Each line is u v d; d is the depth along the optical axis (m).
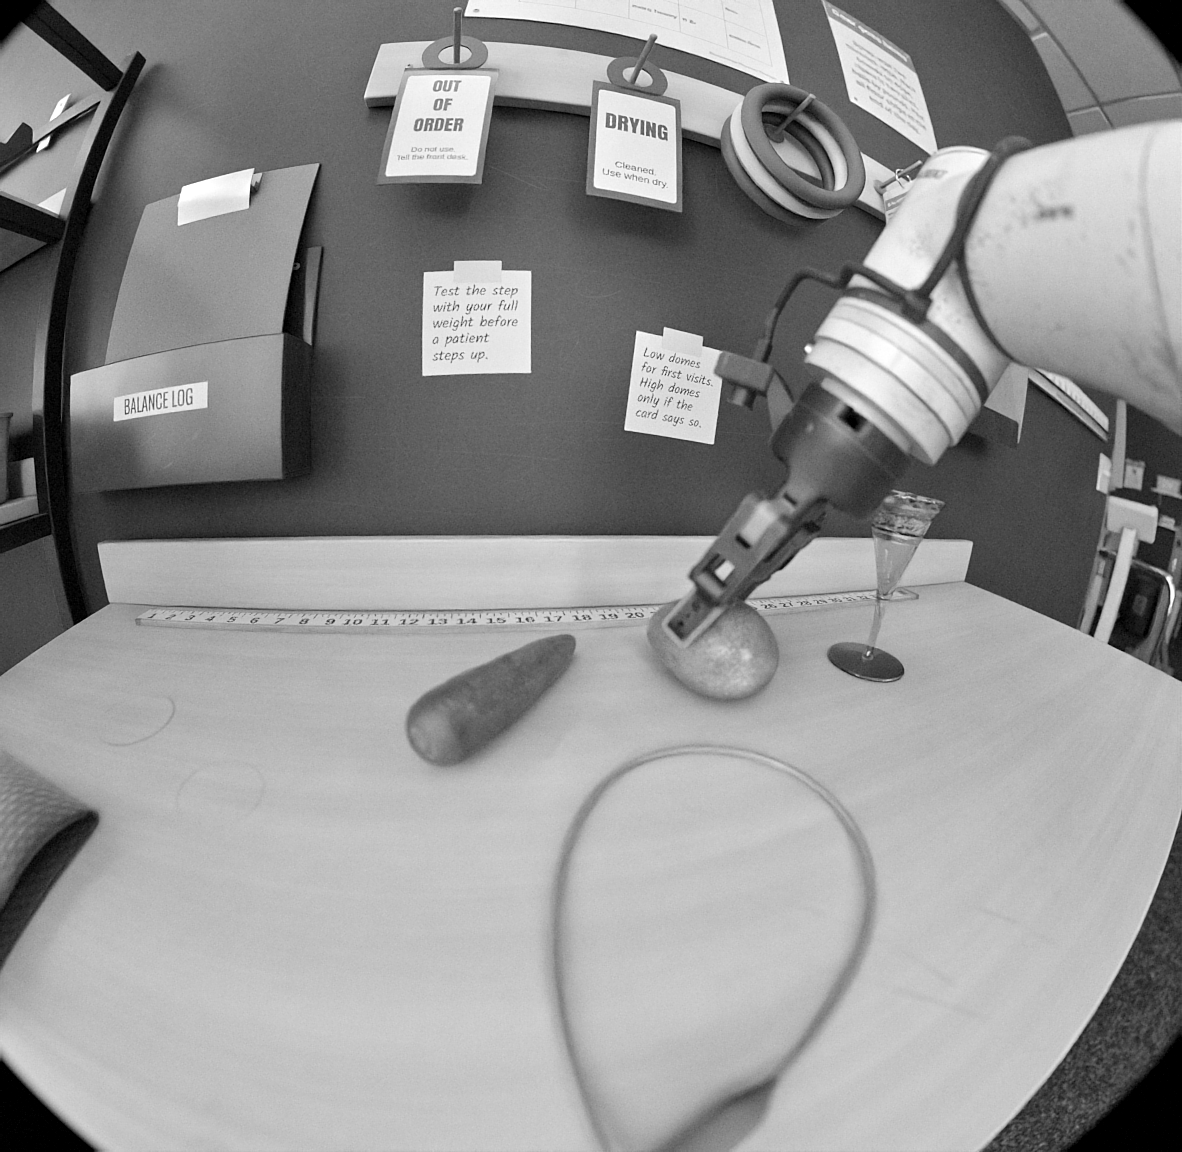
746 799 0.189
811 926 0.115
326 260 0.313
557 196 0.341
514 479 0.409
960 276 0.118
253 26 0.172
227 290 0.277
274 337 0.271
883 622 0.411
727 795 0.193
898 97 0.348
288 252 0.287
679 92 0.306
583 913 0.130
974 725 0.222
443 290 0.347
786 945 0.109
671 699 0.279
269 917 0.101
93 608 0.326
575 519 0.432
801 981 0.093
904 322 0.150
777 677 0.307
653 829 0.173
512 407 0.391
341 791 0.175
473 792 0.190
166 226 0.242
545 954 0.112
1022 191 0.066
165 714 0.190
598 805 0.187
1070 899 0.074
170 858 0.105
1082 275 0.057
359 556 0.369
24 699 0.138
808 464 0.202
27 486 0.240
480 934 0.117
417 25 0.237
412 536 0.387
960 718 0.233
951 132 0.381
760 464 0.460
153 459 0.265
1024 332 0.100
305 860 0.132
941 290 0.135
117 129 0.163
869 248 0.417
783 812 0.178
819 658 0.336
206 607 0.344
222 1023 0.053
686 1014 0.088
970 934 0.087
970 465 0.549
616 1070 0.070
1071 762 0.157
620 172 0.300
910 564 0.524
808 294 0.419
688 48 0.299
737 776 0.206
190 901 0.092
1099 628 0.858
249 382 0.275
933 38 0.302
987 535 0.606
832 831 0.162
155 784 0.138
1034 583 0.715
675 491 0.447
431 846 0.154
